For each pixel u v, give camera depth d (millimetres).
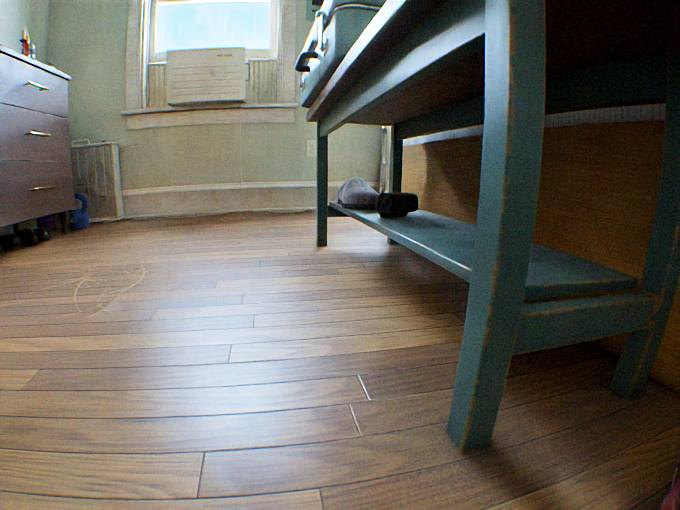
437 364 471
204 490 260
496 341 272
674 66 256
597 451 290
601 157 470
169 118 2012
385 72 461
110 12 1693
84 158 1853
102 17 1690
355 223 1769
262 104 2090
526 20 195
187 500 248
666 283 312
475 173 845
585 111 509
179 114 2019
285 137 2235
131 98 1908
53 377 391
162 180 2142
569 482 259
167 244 1255
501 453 304
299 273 889
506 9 195
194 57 1805
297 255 1078
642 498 225
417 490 269
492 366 280
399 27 353
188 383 412
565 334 299
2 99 942
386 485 276
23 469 241
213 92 1899
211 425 342
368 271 916
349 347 519
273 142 2229
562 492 250
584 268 377
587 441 306
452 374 446
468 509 246
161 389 395
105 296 701
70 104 1826
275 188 2318
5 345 456
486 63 230
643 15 214
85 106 1859
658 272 320
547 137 584
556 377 427
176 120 2027
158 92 2050
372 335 558
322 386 421
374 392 410
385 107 857
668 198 298
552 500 244
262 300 700
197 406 370
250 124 2159
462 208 925
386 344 529
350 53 508
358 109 617
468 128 904
